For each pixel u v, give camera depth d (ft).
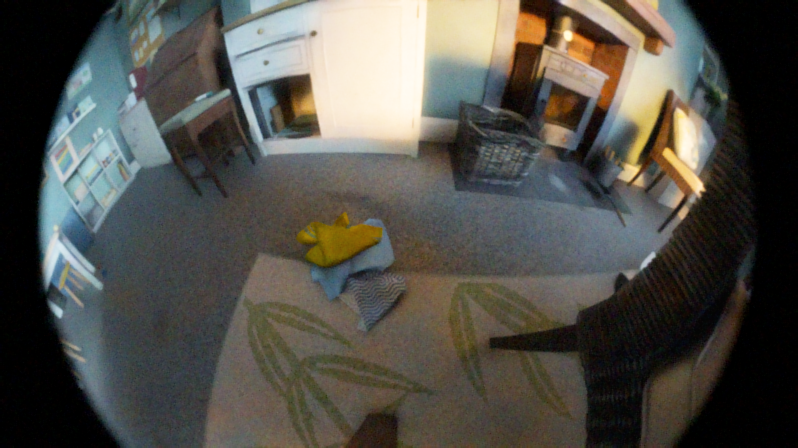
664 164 1.985
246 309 1.625
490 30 2.155
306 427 1.000
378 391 1.268
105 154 2.208
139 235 2.088
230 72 2.781
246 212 2.519
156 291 1.513
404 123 2.940
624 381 0.253
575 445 0.651
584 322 0.532
